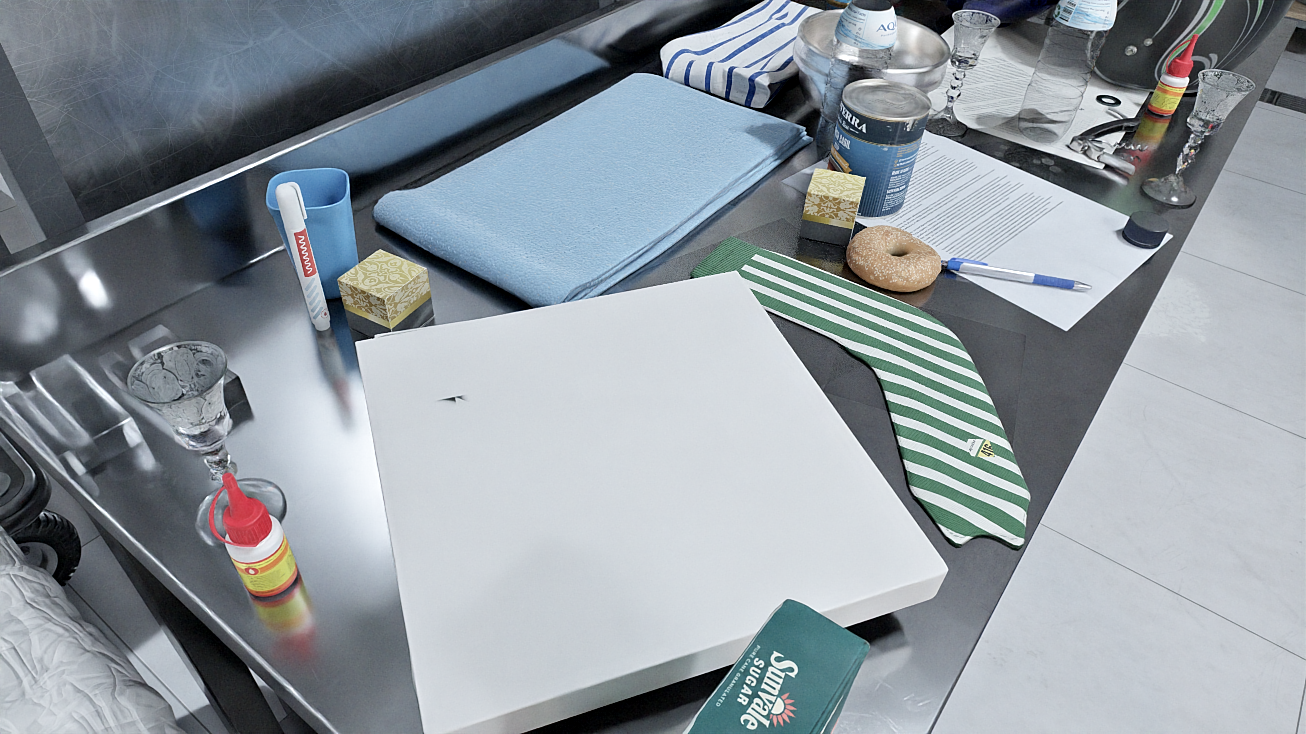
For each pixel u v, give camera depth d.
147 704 0.646
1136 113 1.106
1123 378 2.012
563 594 0.481
